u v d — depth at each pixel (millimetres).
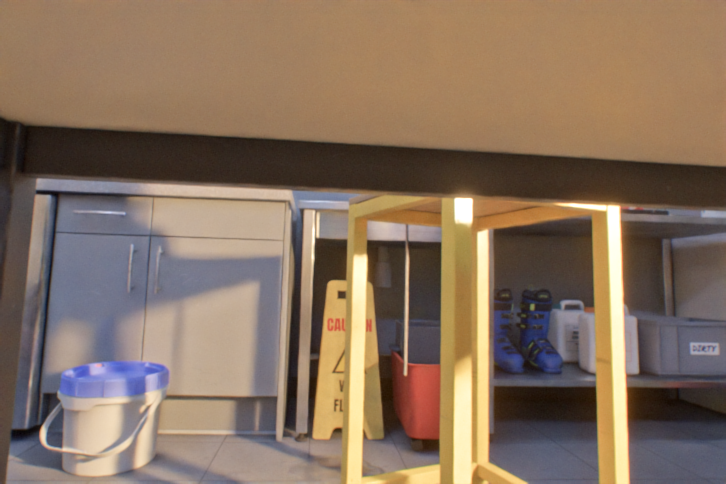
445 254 686
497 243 2299
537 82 316
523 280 2288
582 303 2112
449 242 679
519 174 487
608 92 329
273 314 1619
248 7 238
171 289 1604
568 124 396
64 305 1572
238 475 1283
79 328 1568
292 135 450
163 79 329
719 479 1340
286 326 1653
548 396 2234
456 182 478
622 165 501
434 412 1485
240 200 1670
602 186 495
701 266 2158
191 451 1449
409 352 1732
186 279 1611
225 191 1614
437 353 1735
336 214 1700
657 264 2348
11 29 266
